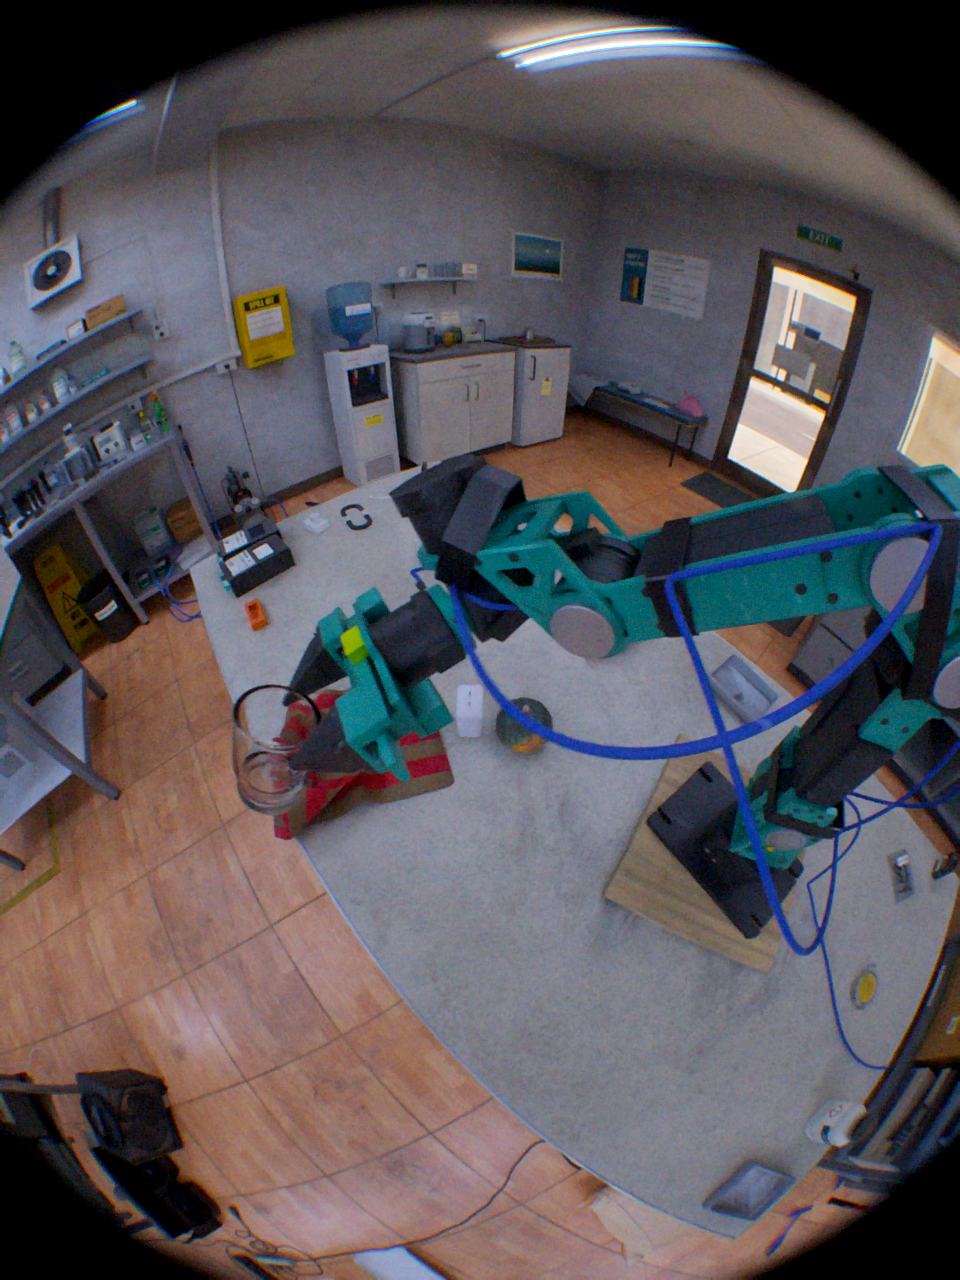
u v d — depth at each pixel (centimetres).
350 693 26.4
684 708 56.3
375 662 27.6
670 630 21.2
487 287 222.9
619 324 275.8
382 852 44.0
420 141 101.8
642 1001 32.6
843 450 193.8
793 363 187.4
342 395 203.6
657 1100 24.3
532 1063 28.9
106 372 109.5
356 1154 53.9
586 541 24.4
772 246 128.4
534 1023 31.9
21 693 129.7
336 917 103.8
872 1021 22.5
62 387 95.0
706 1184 13.6
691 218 153.6
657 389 293.3
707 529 20.8
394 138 93.7
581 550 25.3
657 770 50.4
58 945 74.6
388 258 170.4
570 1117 24.2
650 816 44.2
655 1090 25.2
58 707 117.5
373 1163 52.2
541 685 58.9
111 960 79.3
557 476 268.6
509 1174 51.2
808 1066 21.9
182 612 170.7
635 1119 23.0
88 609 147.8
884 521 11.2
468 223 172.6
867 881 36.5
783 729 53.5
